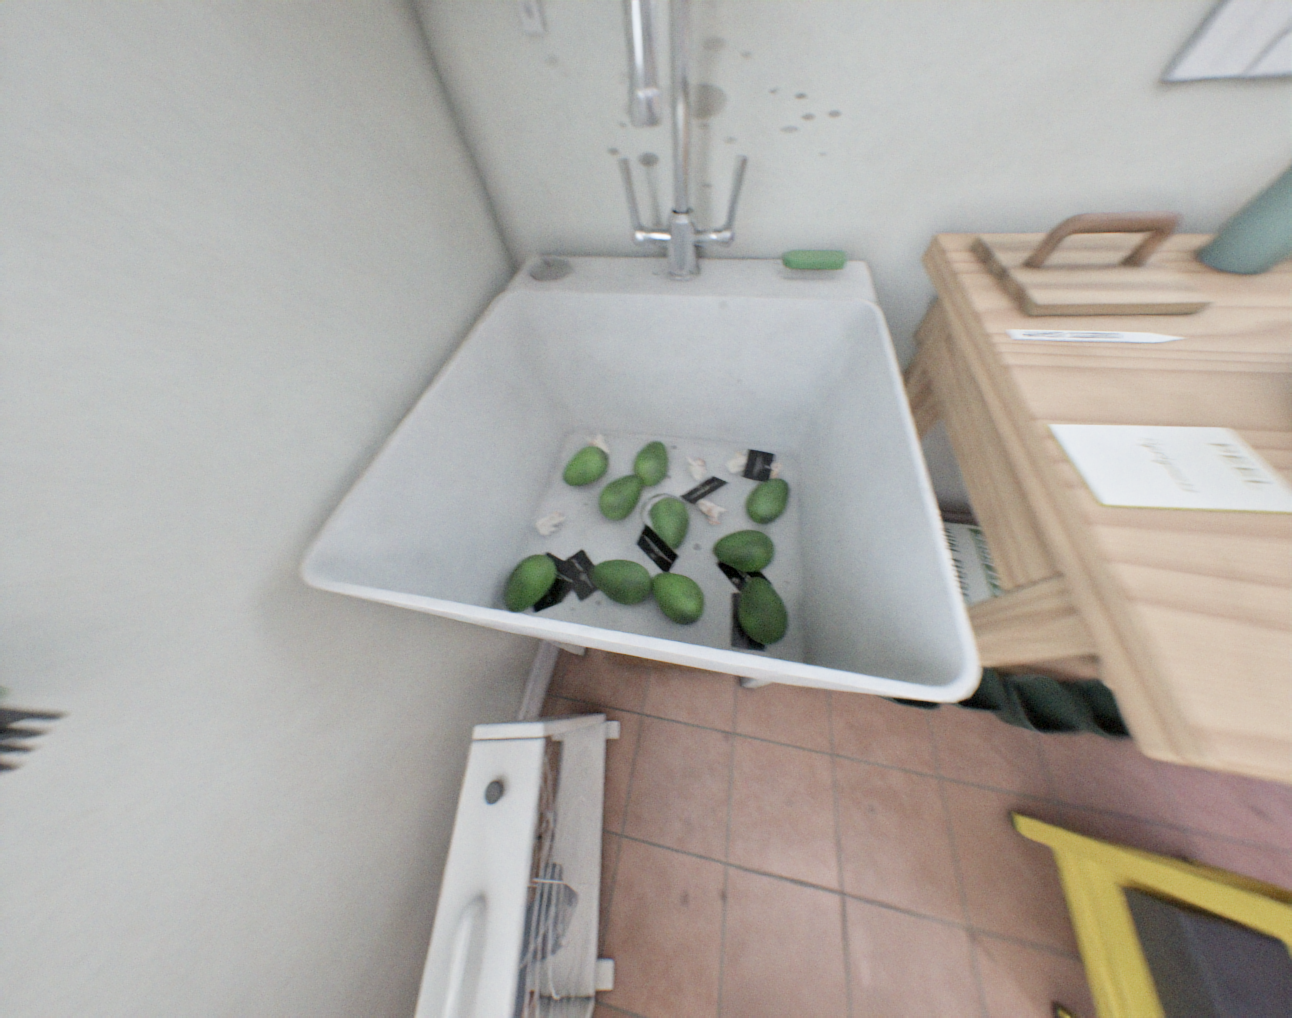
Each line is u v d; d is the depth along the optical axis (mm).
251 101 286
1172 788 810
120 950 269
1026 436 302
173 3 243
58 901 239
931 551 289
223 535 300
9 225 197
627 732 935
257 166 294
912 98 403
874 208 493
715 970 710
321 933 429
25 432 208
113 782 256
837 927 730
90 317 225
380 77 382
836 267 488
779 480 623
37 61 199
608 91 440
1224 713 184
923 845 786
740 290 505
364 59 364
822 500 544
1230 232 378
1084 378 318
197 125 260
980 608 361
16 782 219
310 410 353
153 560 263
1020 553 323
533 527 668
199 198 265
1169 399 299
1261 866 737
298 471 349
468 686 661
